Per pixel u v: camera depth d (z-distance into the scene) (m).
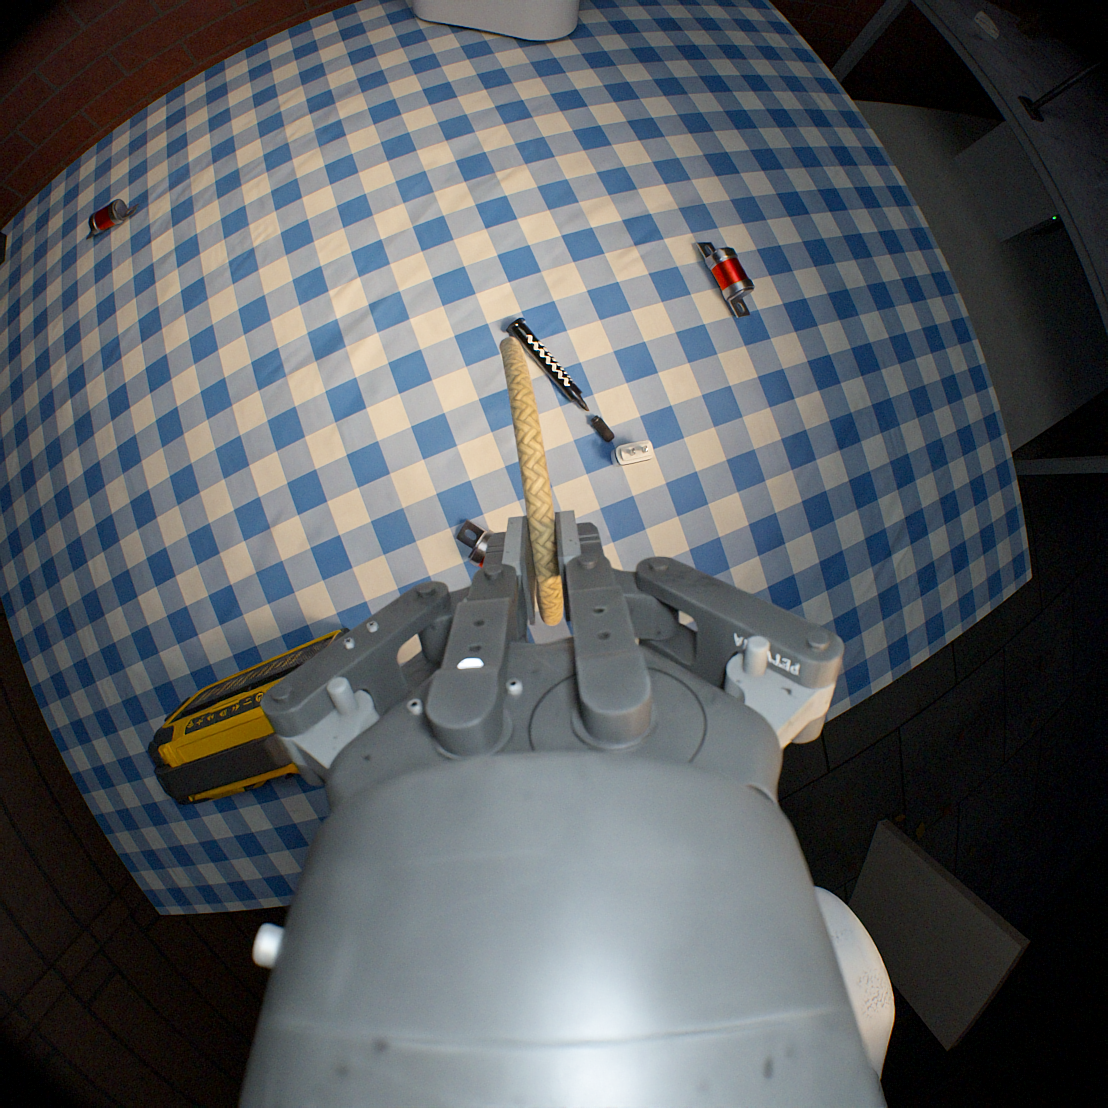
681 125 0.513
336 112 0.482
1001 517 0.584
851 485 0.561
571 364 0.531
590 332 0.529
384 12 0.465
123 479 0.503
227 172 0.478
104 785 0.528
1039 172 0.521
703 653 0.118
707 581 0.122
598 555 0.141
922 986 0.902
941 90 1.018
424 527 0.534
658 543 0.551
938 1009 0.789
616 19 0.490
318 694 0.101
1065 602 1.410
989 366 1.067
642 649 0.105
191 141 0.465
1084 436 1.367
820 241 0.536
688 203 0.523
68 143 0.436
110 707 0.521
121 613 0.515
